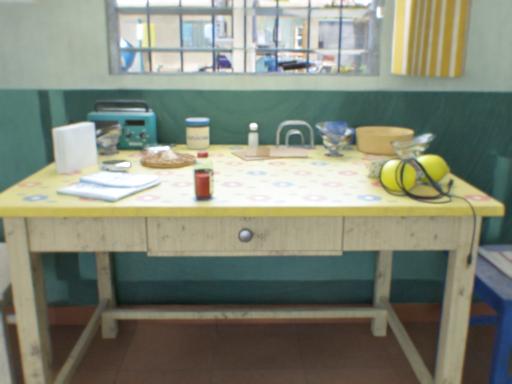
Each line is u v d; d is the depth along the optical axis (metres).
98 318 1.852
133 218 1.224
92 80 1.899
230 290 2.136
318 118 1.958
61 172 1.480
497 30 1.891
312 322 2.176
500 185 2.048
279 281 2.131
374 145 1.770
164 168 1.548
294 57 8.966
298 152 1.769
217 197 1.246
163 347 1.990
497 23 1.885
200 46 19.180
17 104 1.914
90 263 2.087
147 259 2.089
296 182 1.395
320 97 1.938
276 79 1.917
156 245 1.238
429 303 2.170
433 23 1.852
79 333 2.083
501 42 1.903
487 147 2.006
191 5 15.408
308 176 1.464
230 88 1.921
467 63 1.920
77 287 2.114
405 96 1.946
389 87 1.935
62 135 1.448
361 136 1.801
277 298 2.151
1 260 1.625
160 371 1.840
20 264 1.237
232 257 2.097
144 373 1.827
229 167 1.571
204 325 2.153
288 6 15.523
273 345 2.009
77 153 1.511
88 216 1.174
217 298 2.143
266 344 2.016
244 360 1.910
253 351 1.968
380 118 1.965
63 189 1.262
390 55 1.905
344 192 1.299
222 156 1.735
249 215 1.183
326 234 1.243
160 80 1.906
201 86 1.916
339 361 1.907
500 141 2.001
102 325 2.035
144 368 1.856
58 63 1.880
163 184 1.365
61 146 1.458
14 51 1.865
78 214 1.171
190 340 2.040
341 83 1.927
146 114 1.812
